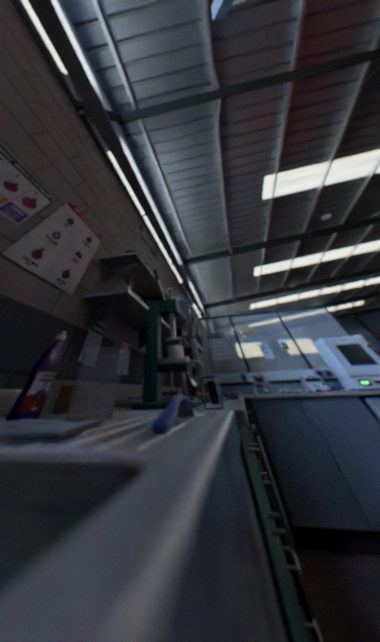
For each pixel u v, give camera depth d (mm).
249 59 2895
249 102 3328
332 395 1798
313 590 996
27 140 844
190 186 4486
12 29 988
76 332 782
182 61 2803
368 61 3014
